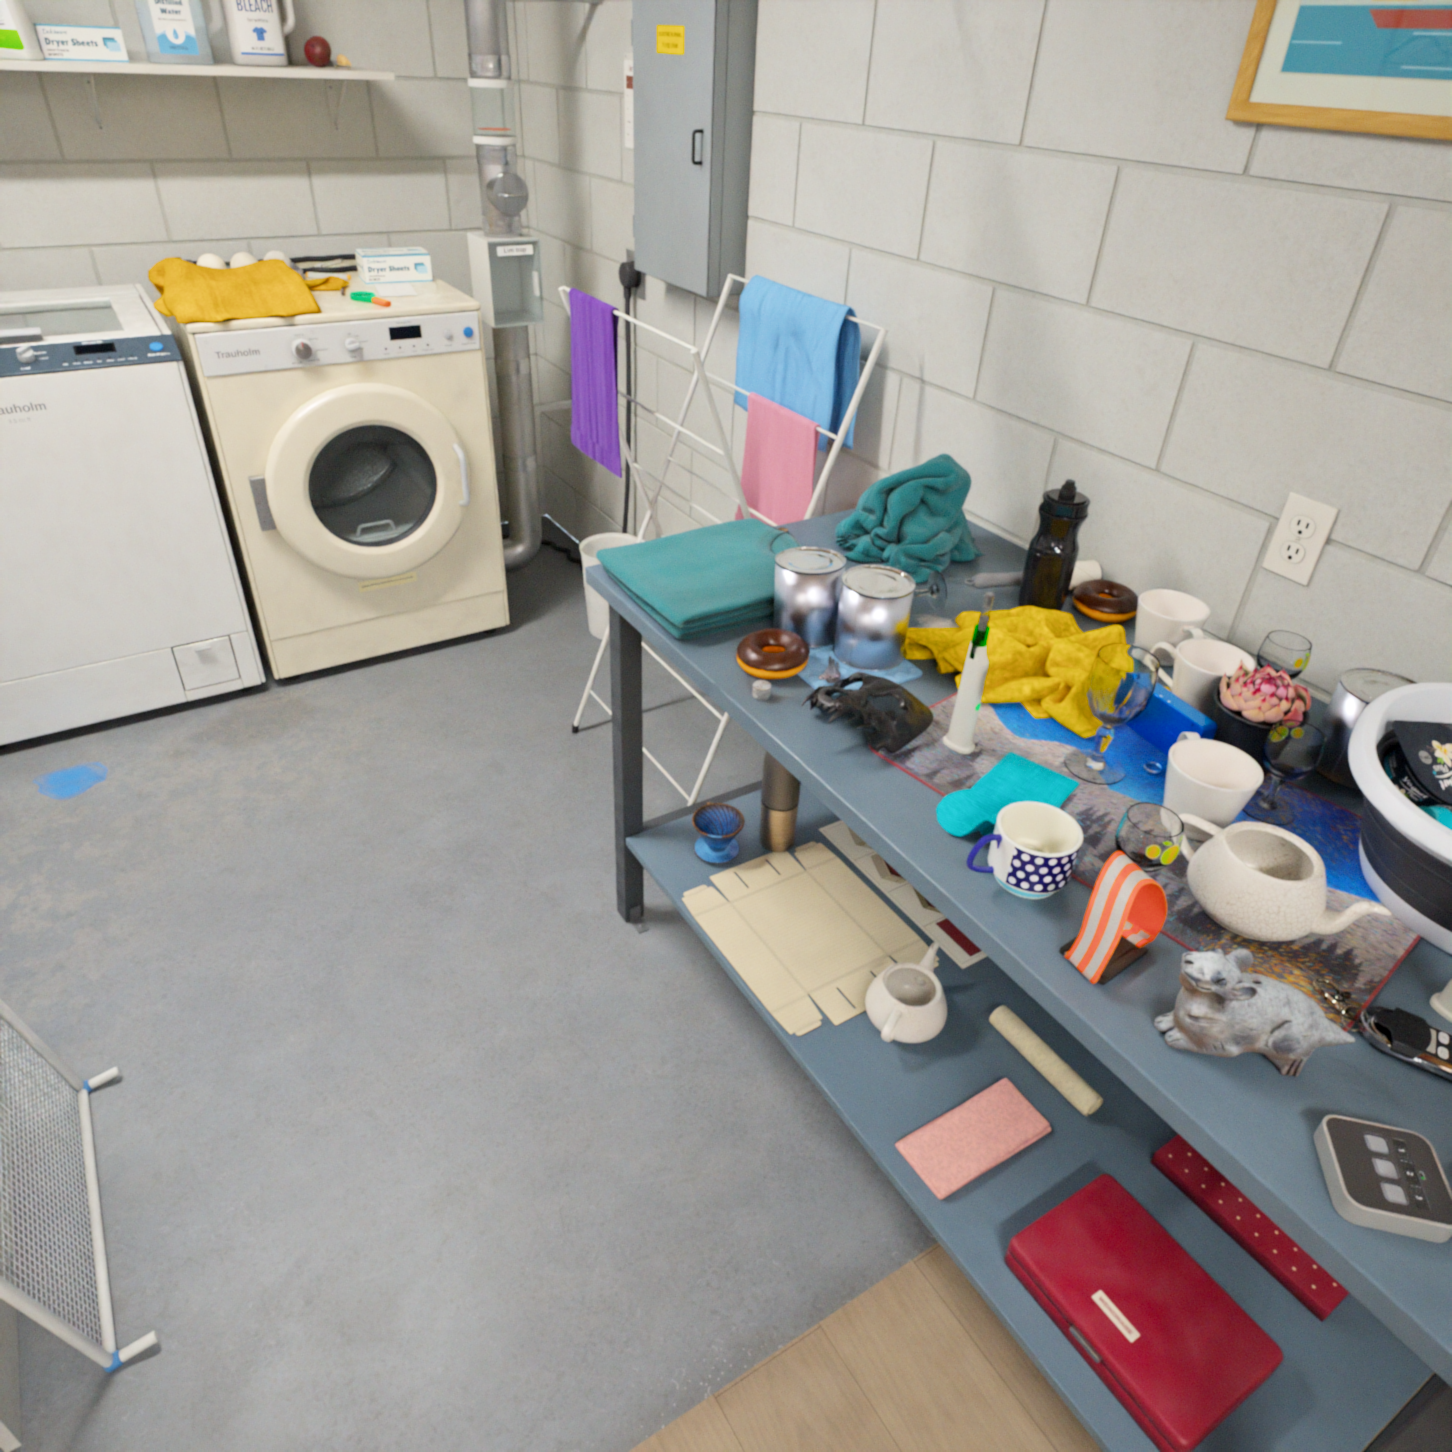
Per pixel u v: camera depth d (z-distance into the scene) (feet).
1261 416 4.529
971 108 5.426
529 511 10.232
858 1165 5.424
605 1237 5.040
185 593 8.180
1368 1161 2.587
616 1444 4.299
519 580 11.073
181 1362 4.491
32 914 6.680
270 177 9.295
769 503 7.148
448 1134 5.475
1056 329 5.344
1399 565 4.203
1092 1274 4.038
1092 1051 3.031
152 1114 5.500
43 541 7.451
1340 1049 2.971
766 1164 5.406
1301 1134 2.727
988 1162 4.556
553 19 9.063
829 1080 4.948
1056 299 5.306
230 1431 4.280
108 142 8.558
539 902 6.970
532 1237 5.025
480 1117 5.569
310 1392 4.414
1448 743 3.642
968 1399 4.500
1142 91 4.592
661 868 6.167
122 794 7.748
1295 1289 4.149
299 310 7.628
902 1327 4.743
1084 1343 3.852
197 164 8.958
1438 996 3.131
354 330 7.847
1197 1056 2.928
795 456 6.722
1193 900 3.466
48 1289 4.724
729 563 5.311
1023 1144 4.669
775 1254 5.005
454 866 7.235
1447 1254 2.465
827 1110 5.697
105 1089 5.616
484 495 9.145
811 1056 5.062
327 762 8.193
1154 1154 4.611
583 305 6.434
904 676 4.624
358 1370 4.494
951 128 5.577
